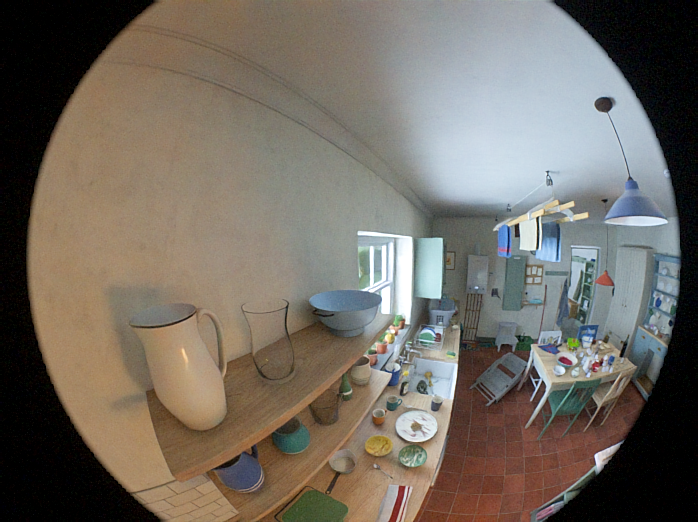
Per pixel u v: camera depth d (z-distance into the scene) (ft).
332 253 2.595
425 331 6.230
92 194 0.327
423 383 4.776
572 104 0.637
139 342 0.643
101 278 0.443
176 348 0.534
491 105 1.405
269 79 1.196
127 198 0.588
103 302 0.440
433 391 4.640
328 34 0.776
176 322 0.552
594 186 2.046
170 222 0.907
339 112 1.977
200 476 0.532
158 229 0.830
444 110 1.761
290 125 1.774
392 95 1.620
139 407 0.453
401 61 1.081
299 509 0.767
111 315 0.484
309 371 1.288
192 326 0.651
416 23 0.605
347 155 2.836
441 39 0.717
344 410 1.842
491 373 6.270
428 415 2.927
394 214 4.870
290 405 0.905
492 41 0.532
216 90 0.941
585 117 0.641
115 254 0.547
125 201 0.578
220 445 0.475
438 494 1.940
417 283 6.986
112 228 0.514
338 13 0.557
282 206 1.823
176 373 0.495
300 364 1.375
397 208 5.103
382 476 1.668
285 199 1.849
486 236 10.019
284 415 0.822
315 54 0.998
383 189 4.188
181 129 0.818
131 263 0.658
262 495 0.562
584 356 2.835
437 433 2.461
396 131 2.430
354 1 0.440
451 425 4.623
